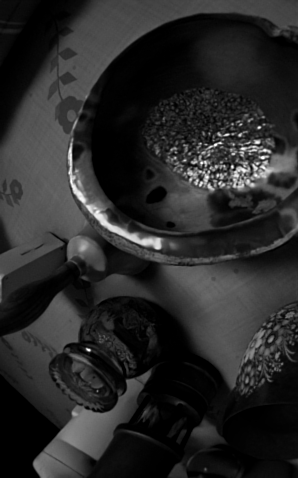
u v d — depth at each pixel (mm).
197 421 244
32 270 272
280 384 125
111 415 304
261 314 232
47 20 207
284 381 125
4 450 1700
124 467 172
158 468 177
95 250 218
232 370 277
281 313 184
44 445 1698
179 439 399
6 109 282
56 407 636
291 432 151
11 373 687
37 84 249
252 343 180
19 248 271
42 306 174
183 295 267
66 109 244
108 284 308
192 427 240
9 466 1367
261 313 232
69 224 302
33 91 254
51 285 188
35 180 300
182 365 280
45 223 321
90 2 183
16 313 156
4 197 344
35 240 293
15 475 1337
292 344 144
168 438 200
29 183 309
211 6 147
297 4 114
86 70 218
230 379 283
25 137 284
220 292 244
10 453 1532
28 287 173
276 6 124
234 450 347
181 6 156
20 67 249
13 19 169
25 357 547
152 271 271
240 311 242
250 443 152
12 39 197
